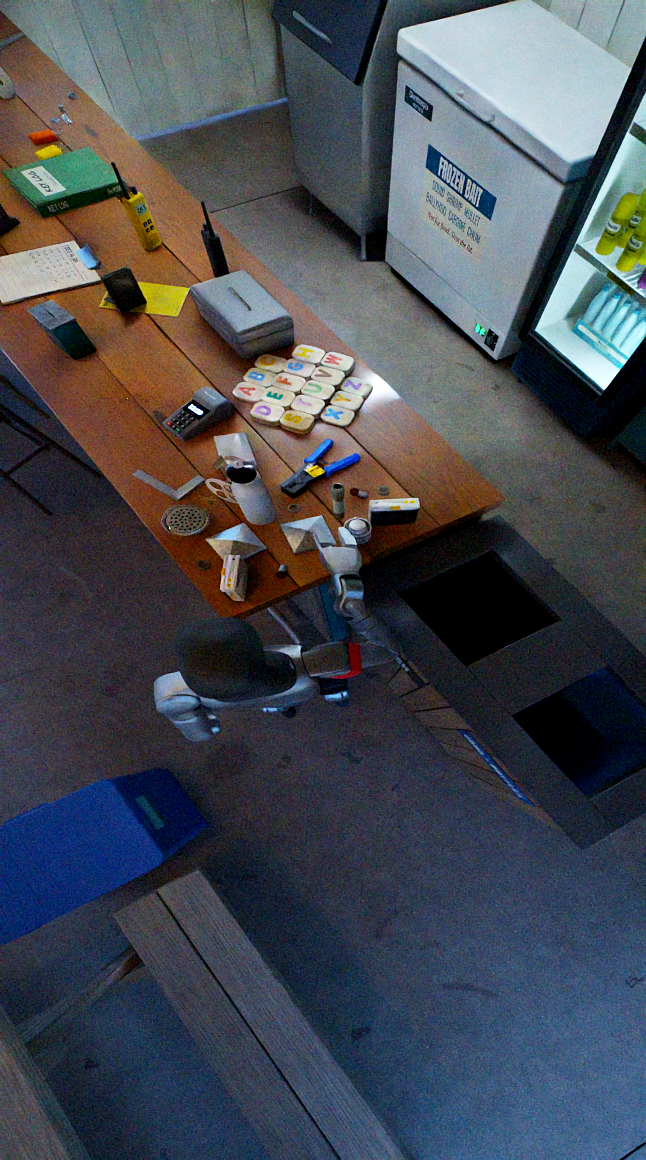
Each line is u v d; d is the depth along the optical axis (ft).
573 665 3.310
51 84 4.366
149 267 3.810
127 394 3.471
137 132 8.413
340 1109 3.609
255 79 8.472
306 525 3.160
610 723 4.174
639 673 3.312
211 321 3.553
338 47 5.520
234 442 3.269
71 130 4.210
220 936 3.892
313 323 3.720
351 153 6.448
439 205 6.208
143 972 3.908
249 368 3.577
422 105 5.494
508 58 5.048
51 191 3.861
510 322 6.565
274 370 3.536
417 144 5.876
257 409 3.412
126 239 3.882
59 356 3.540
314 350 3.563
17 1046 2.898
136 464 3.315
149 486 3.272
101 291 3.726
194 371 3.552
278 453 3.384
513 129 4.875
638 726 3.817
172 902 3.946
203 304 3.437
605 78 5.018
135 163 4.128
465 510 3.317
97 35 7.202
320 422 3.469
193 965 3.829
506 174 5.265
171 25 7.443
